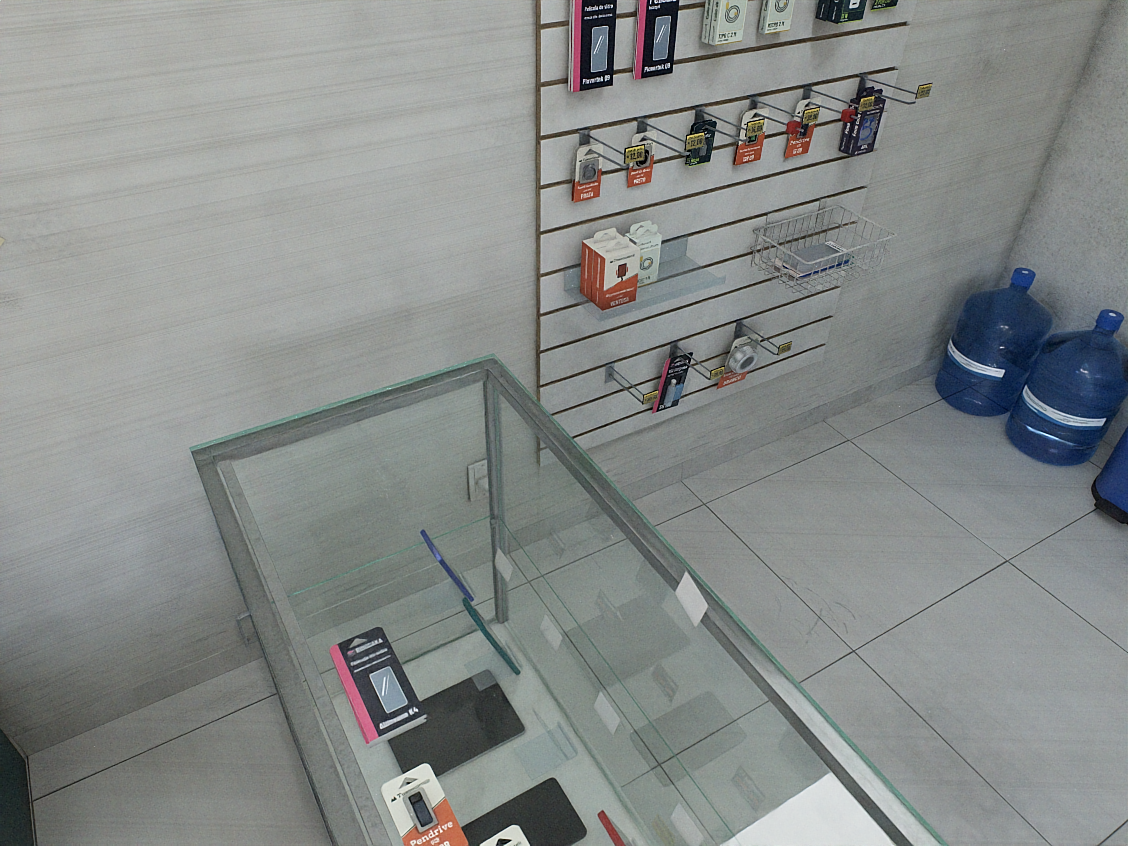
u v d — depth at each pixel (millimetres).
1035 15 2182
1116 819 1760
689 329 2146
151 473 1594
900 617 2164
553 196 1692
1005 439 2737
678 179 1840
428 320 1727
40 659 1703
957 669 2044
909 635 2120
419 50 1404
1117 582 2268
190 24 1212
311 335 1605
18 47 1124
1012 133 2427
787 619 2153
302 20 1286
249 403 1619
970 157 2387
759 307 2244
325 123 1392
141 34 1188
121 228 1320
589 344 1987
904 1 1889
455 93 1480
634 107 1672
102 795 1766
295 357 1614
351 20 1322
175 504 1661
